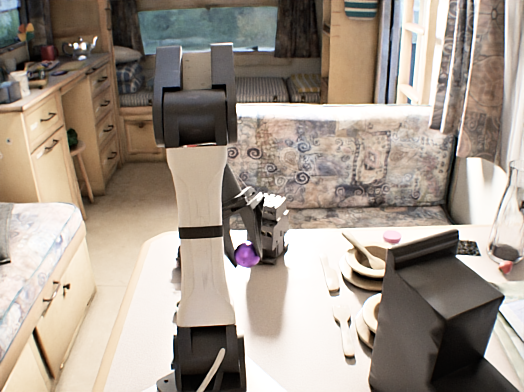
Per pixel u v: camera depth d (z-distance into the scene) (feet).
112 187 9.467
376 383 2.002
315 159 5.154
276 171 5.235
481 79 3.692
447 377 1.614
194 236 1.622
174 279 2.842
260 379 2.055
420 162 5.208
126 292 2.734
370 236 3.269
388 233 3.150
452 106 4.445
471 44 4.065
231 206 2.385
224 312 1.644
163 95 1.660
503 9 3.459
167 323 2.480
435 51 5.689
